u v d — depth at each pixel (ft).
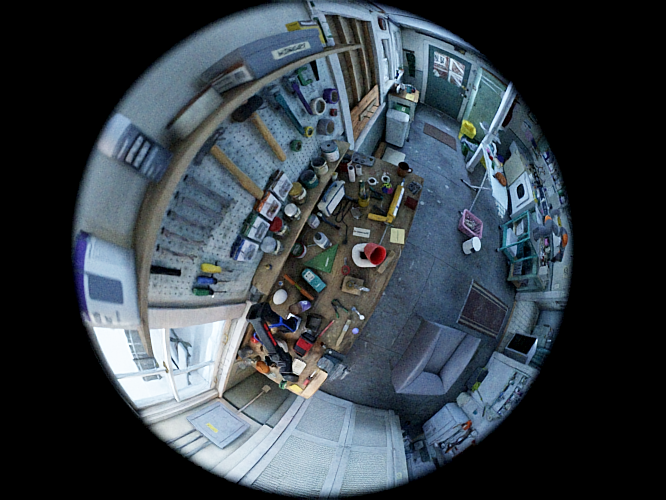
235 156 1.380
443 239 5.604
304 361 3.130
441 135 6.303
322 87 1.697
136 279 0.437
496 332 3.670
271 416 2.907
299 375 3.073
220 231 1.691
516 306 3.338
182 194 0.973
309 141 2.356
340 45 0.656
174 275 1.194
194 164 0.959
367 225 3.407
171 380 1.095
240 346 3.252
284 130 1.762
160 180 0.501
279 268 2.678
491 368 2.562
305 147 2.361
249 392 3.711
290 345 3.264
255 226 2.097
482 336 4.048
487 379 2.219
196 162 0.933
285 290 3.513
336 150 2.611
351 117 3.227
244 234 2.116
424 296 5.419
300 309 2.733
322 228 3.590
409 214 3.255
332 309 3.247
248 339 3.438
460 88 2.829
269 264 2.646
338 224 3.535
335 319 3.196
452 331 3.661
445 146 6.169
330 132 2.449
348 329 3.104
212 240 1.622
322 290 3.358
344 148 2.860
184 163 0.480
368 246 3.024
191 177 1.033
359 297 3.185
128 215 0.513
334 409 4.233
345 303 3.219
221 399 2.566
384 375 5.055
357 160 3.717
